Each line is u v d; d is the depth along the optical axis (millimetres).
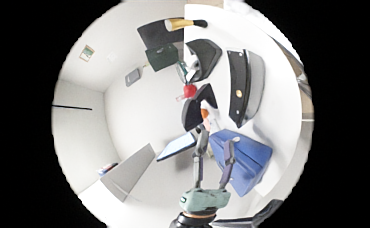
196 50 104
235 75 64
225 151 109
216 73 181
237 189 93
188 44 106
